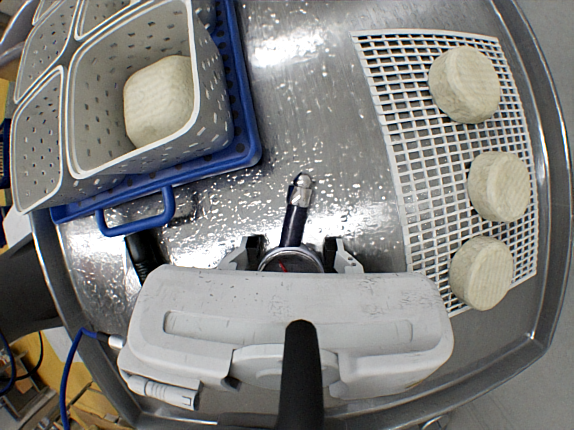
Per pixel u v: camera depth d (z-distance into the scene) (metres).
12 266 0.243
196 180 0.205
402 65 0.179
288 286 0.144
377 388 0.104
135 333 0.110
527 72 0.158
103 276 0.228
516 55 0.160
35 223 0.187
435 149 0.188
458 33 0.163
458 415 0.498
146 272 0.197
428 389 0.231
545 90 0.142
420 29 0.167
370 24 0.174
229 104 0.180
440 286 0.209
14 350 1.620
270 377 0.107
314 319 0.125
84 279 0.231
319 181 0.200
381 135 0.191
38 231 0.191
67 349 0.397
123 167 0.138
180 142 0.128
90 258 0.226
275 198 0.204
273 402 0.241
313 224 0.206
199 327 0.121
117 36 0.113
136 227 0.187
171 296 0.134
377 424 0.211
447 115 0.179
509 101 0.174
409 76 0.181
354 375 0.094
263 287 0.143
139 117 0.147
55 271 0.208
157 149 0.125
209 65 0.136
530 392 0.220
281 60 0.185
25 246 0.298
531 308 0.208
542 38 0.128
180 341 0.110
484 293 0.169
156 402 0.258
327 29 0.178
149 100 0.146
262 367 0.104
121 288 0.228
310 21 0.177
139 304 0.126
